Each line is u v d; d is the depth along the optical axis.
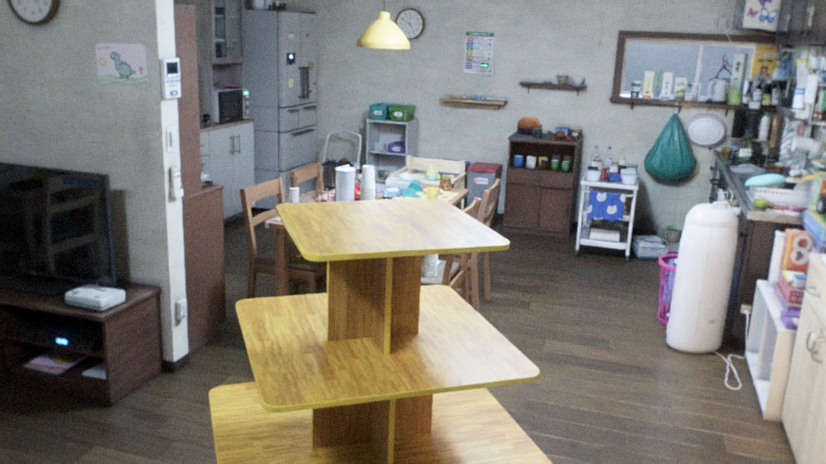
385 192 4.551
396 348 2.228
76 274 3.446
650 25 6.237
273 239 6.083
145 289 3.562
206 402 3.435
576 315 4.696
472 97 6.835
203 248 3.923
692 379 3.872
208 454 3.022
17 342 3.544
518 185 6.476
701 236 4.015
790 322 3.368
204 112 6.181
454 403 2.672
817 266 3.057
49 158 3.624
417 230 2.165
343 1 6.983
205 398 3.471
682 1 6.121
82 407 3.346
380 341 2.201
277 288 4.020
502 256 5.876
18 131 3.641
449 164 5.438
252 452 2.315
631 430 3.342
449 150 7.022
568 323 4.559
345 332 2.268
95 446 3.046
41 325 3.470
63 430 3.154
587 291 5.148
